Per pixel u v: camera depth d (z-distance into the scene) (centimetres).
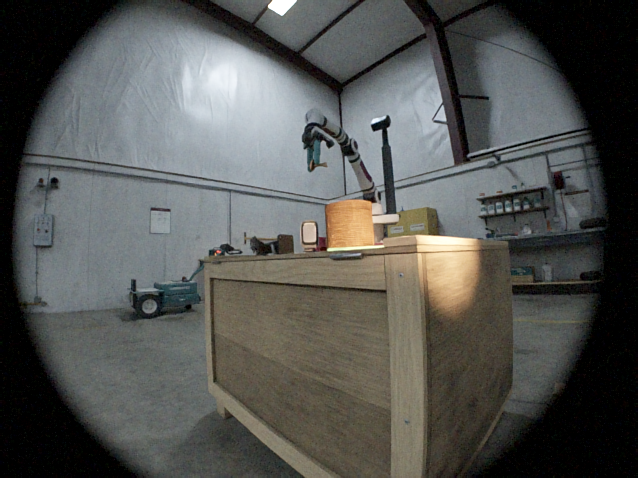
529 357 149.2
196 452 86.4
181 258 479.6
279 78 698.0
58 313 337.9
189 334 256.3
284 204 654.7
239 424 106.5
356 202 96.8
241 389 98.0
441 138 603.3
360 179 127.2
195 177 512.9
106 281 393.8
